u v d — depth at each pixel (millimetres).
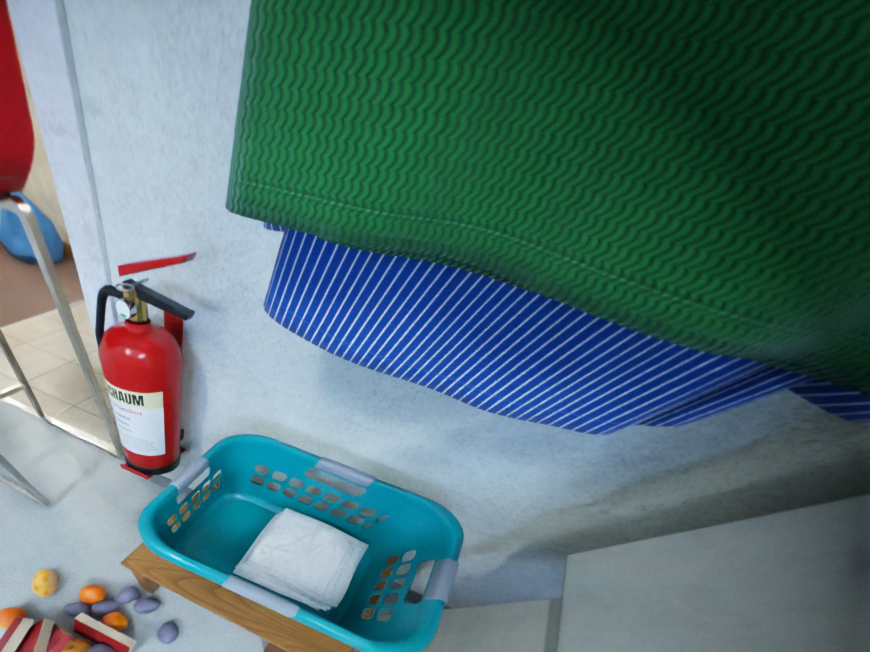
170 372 505
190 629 880
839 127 97
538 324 221
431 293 223
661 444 361
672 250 129
